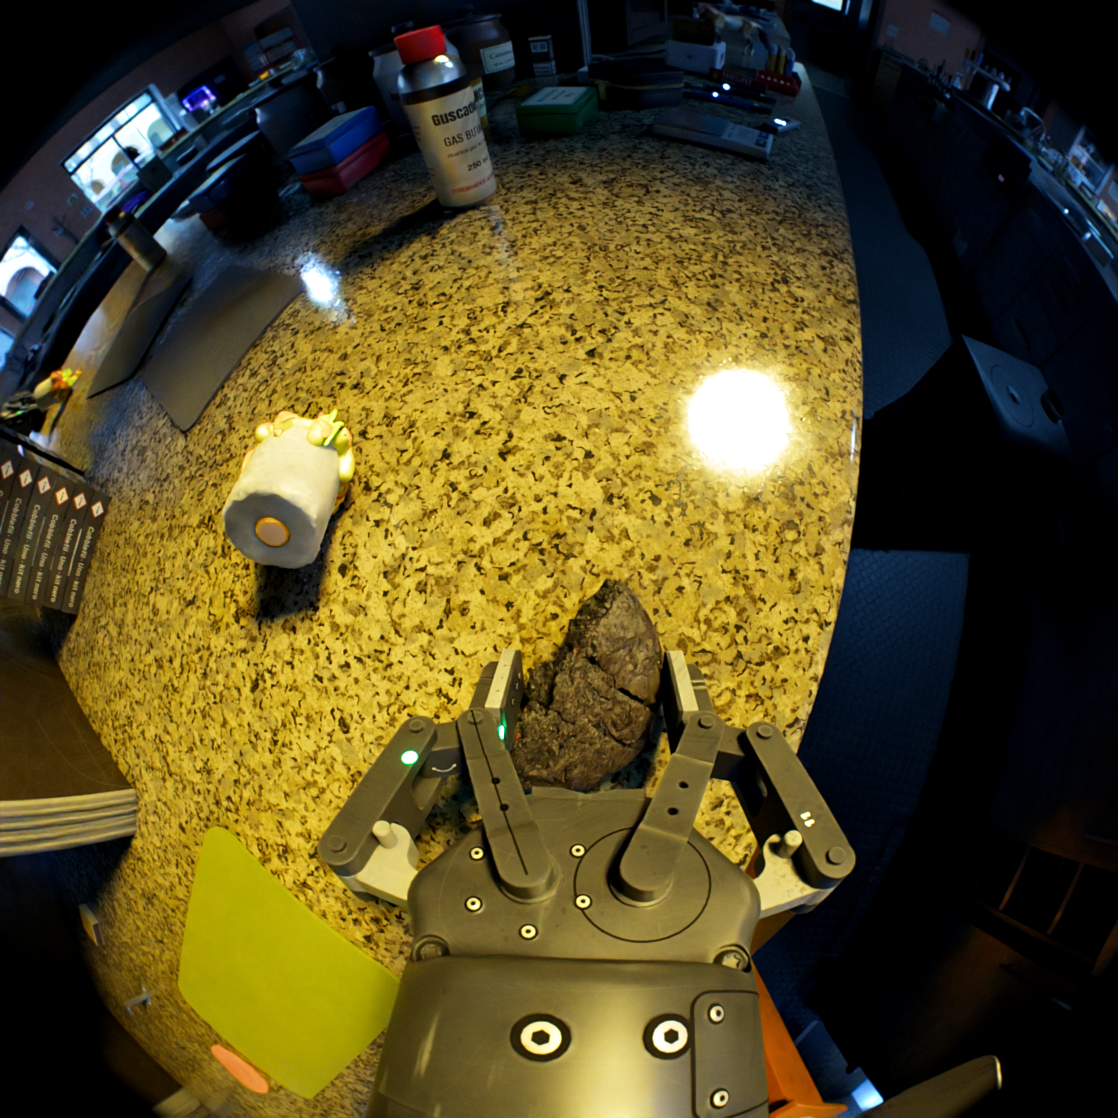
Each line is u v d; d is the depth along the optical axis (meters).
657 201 0.258
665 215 0.252
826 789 0.847
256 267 0.303
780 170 0.267
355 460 0.207
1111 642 0.376
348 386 0.239
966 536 0.935
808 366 0.211
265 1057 0.121
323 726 0.193
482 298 0.244
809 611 0.182
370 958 0.157
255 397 0.250
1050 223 0.402
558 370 0.224
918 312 1.130
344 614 0.205
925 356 1.082
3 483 0.127
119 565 0.238
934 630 0.894
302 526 0.165
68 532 0.214
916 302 1.142
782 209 0.249
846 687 0.900
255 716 0.197
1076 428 0.555
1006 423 0.566
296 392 0.244
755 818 0.107
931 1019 0.305
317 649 0.202
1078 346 0.481
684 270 0.235
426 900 0.074
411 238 0.272
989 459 0.656
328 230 0.298
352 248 0.281
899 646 0.902
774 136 0.290
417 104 0.168
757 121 0.303
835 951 0.706
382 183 0.311
